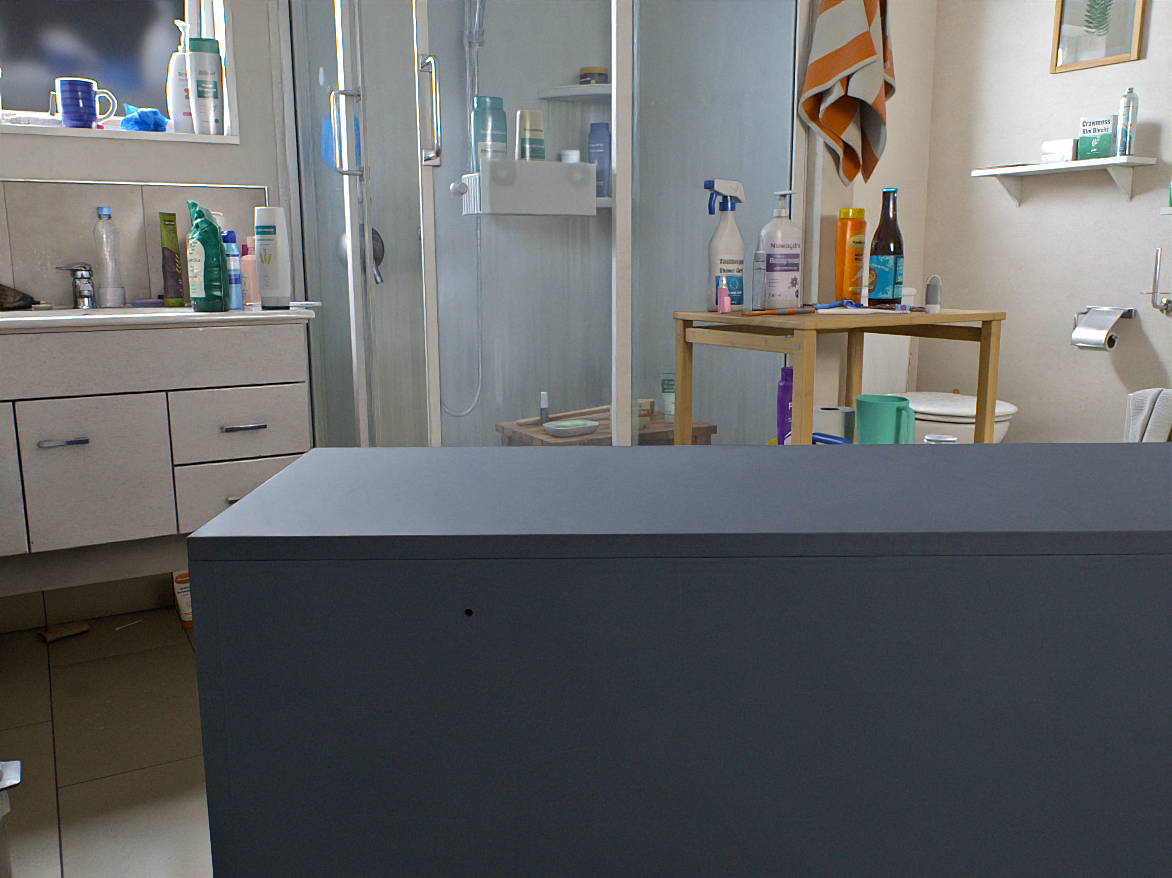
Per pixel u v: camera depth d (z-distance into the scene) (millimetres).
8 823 1629
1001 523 726
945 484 851
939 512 758
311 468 934
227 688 725
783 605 714
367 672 723
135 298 2491
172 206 2500
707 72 2559
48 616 2506
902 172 3703
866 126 2242
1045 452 988
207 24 2597
